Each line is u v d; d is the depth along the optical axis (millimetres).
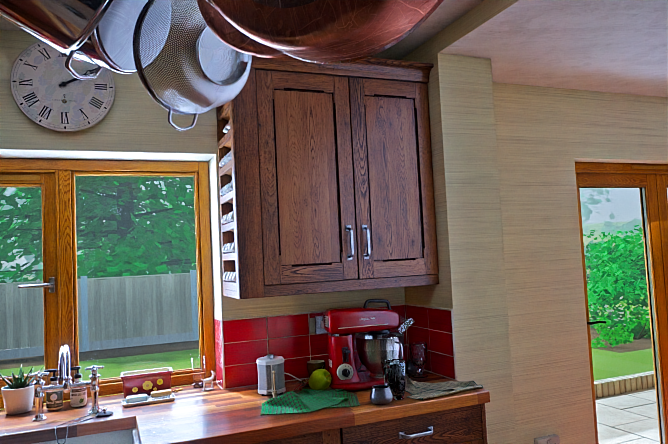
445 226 2571
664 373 3586
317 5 436
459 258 2562
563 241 3198
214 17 811
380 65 2551
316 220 2421
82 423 2111
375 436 2122
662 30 2452
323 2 432
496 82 3102
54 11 587
